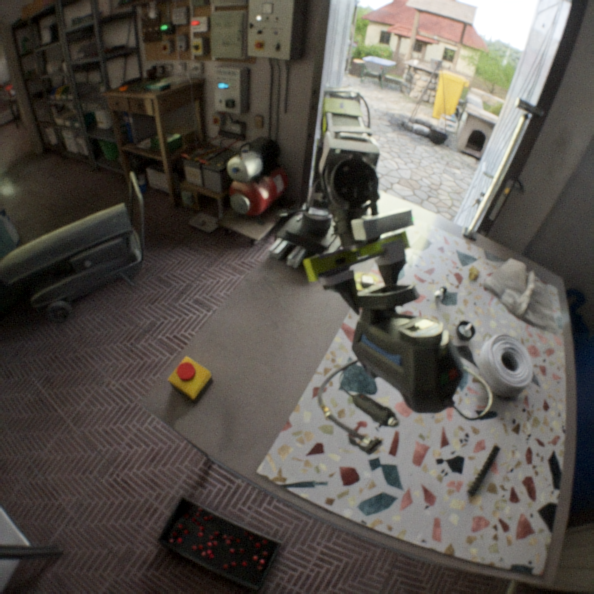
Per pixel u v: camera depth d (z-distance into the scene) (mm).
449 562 421
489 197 965
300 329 776
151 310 1757
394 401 662
